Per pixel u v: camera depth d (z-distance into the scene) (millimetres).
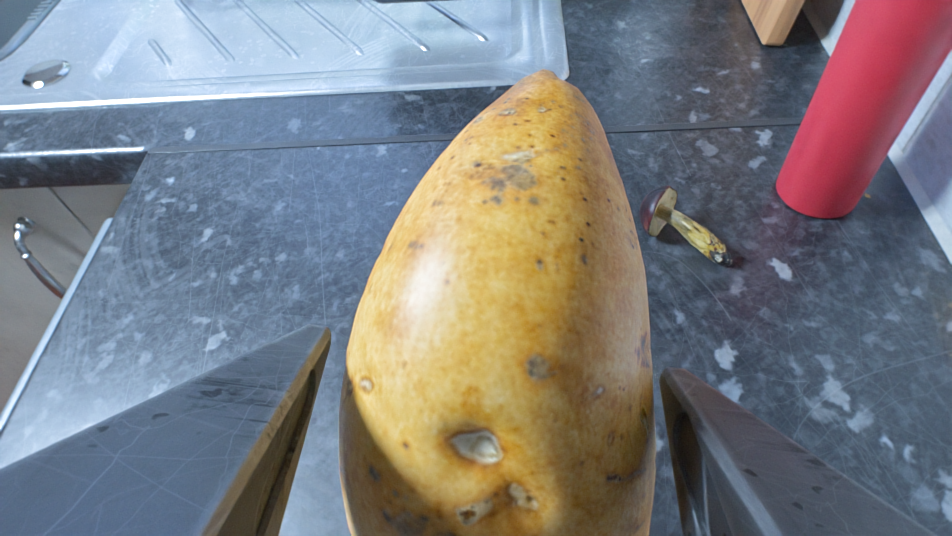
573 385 76
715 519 77
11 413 361
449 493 77
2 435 352
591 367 78
